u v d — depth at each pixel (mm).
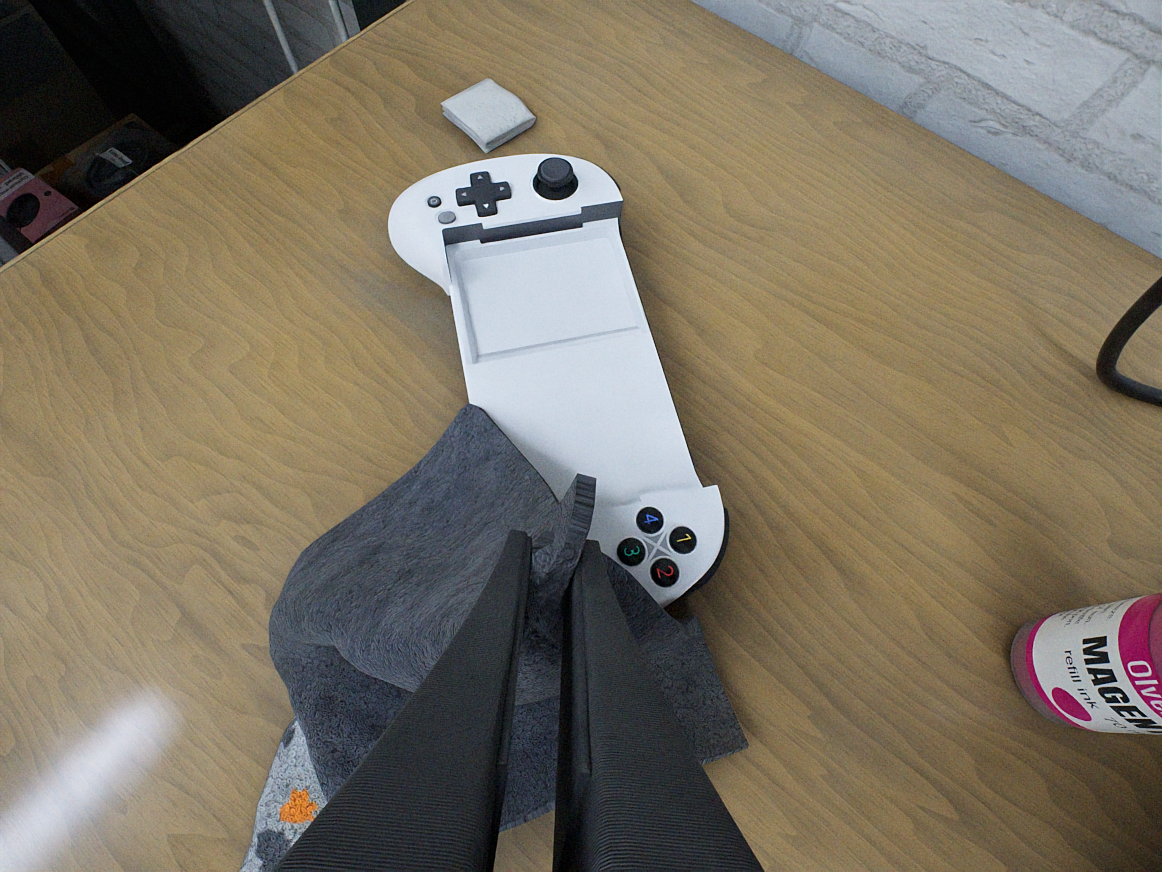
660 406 240
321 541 230
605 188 270
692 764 72
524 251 273
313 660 207
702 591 234
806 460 257
